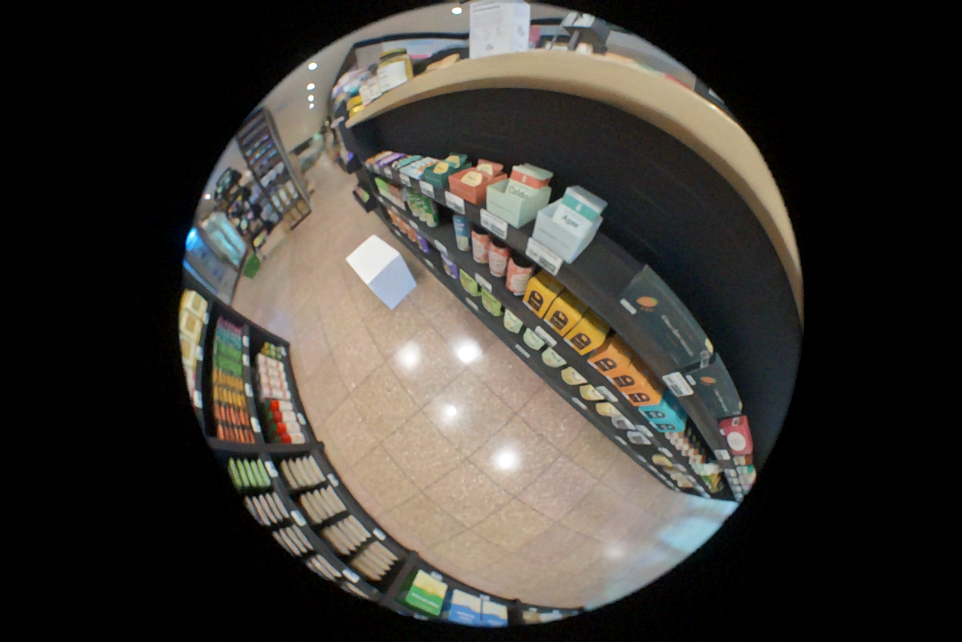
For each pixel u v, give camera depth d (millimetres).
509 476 621
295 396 627
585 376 434
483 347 895
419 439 688
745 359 103
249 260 1138
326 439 606
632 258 272
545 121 194
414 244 928
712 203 89
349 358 838
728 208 68
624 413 380
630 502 456
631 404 380
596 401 594
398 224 939
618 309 230
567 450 668
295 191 1244
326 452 567
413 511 495
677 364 201
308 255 1240
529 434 714
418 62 229
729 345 142
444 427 723
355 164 640
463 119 280
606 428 547
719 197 73
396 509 485
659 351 200
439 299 1006
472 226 511
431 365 849
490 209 326
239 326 372
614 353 348
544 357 655
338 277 1089
